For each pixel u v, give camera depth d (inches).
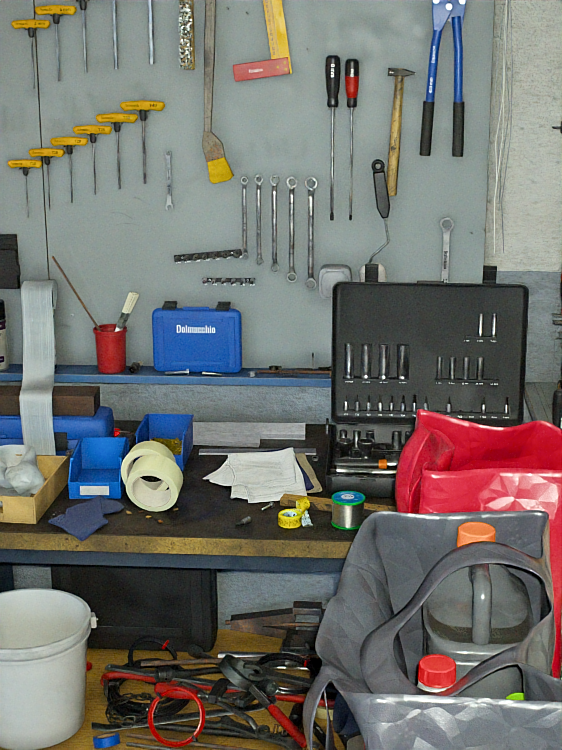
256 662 118.37
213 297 115.55
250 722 105.79
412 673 65.48
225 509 99.47
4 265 115.05
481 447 71.90
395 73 107.96
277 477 103.46
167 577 118.13
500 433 71.14
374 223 112.55
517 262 113.93
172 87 110.29
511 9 107.62
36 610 111.41
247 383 114.41
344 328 112.45
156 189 113.01
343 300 111.91
